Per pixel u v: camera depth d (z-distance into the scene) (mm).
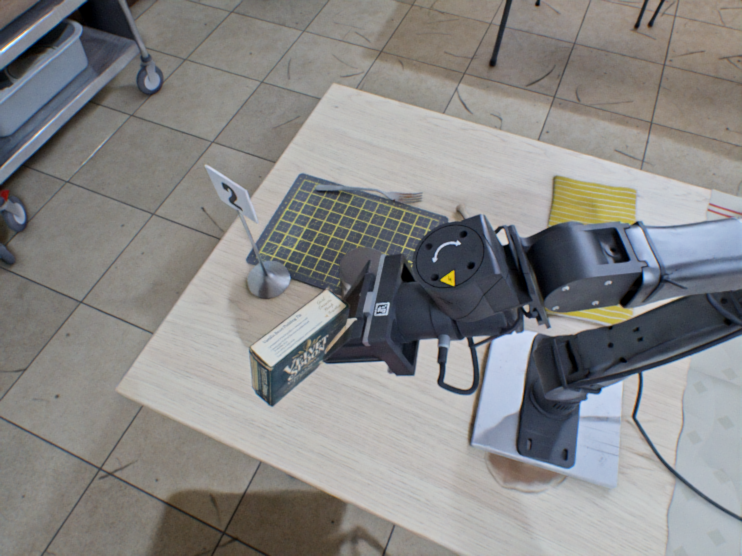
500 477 700
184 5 2562
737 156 2001
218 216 1873
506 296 393
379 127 1052
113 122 2133
